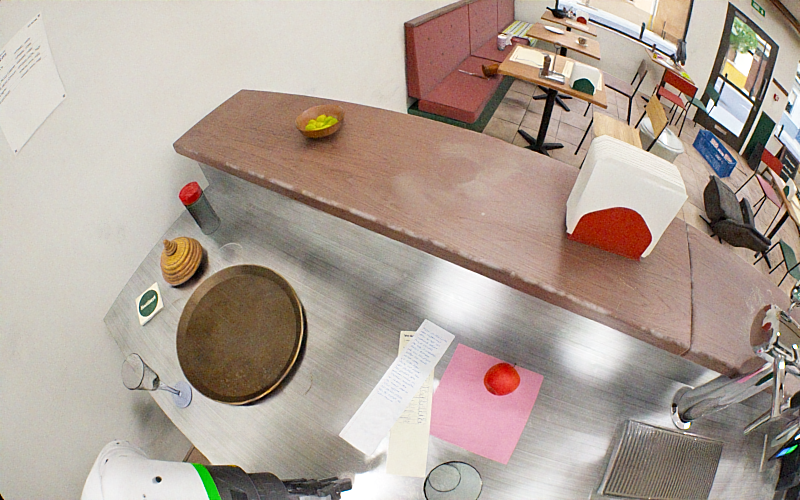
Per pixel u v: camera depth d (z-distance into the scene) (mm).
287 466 472
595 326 518
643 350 490
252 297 685
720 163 2408
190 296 666
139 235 749
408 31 1605
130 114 574
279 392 562
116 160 588
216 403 538
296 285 705
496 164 587
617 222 411
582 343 582
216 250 772
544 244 476
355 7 1187
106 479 127
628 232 415
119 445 217
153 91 611
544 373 564
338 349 617
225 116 776
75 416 507
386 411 541
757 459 247
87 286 585
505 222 504
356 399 557
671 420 445
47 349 426
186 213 864
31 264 368
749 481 216
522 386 552
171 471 201
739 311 357
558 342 599
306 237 783
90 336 608
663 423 448
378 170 585
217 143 693
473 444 494
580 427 487
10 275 288
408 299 677
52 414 397
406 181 565
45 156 351
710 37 1879
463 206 526
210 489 214
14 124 208
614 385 526
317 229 766
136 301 671
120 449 201
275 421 526
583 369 558
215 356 599
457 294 676
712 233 1821
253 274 720
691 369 440
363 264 731
